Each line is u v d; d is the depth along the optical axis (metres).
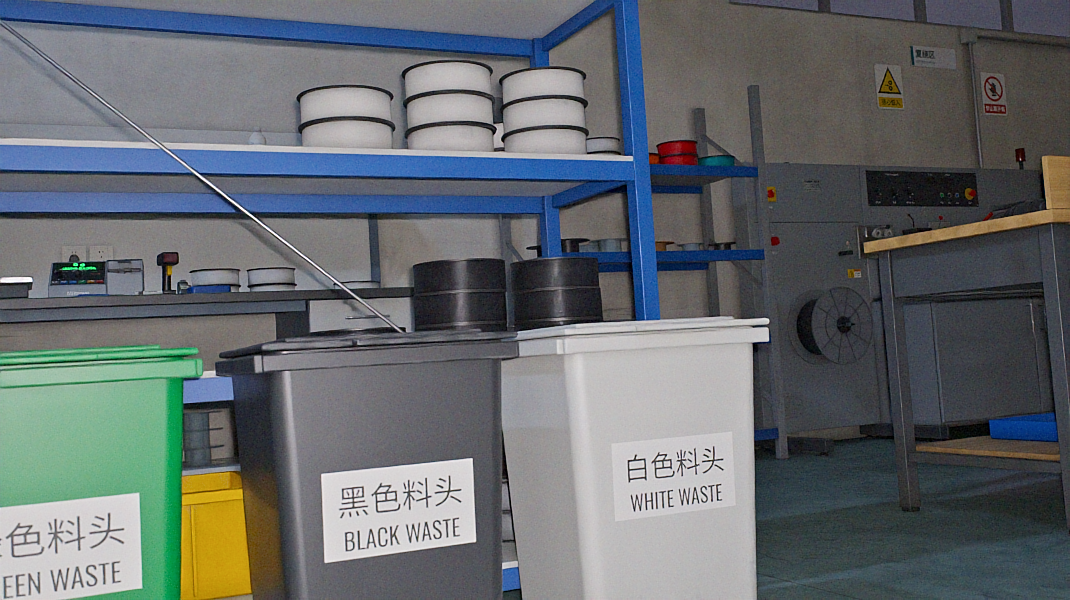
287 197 2.482
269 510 1.621
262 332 4.523
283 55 4.671
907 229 5.877
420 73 2.229
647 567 1.792
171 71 4.461
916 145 6.221
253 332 4.507
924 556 2.600
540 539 1.928
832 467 4.537
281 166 2.006
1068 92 6.824
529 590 1.996
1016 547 2.637
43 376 1.400
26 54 4.229
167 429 1.480
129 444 1.456
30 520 1.394
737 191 5.546
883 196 5.875
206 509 1.952
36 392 1.406
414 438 1.626
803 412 5.511
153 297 3.635
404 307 4.039
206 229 4.440
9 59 4.202
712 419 1.856
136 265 3.897
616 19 2.389
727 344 1.875
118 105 4.359
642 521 1.792
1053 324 2.783
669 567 1.809
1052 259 2.780
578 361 1.763
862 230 5.776
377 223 4.748
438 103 2.209
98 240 4.258
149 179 2.198
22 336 4.132
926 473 4.148
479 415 1.673
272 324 4.544
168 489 1.477
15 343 4.119
